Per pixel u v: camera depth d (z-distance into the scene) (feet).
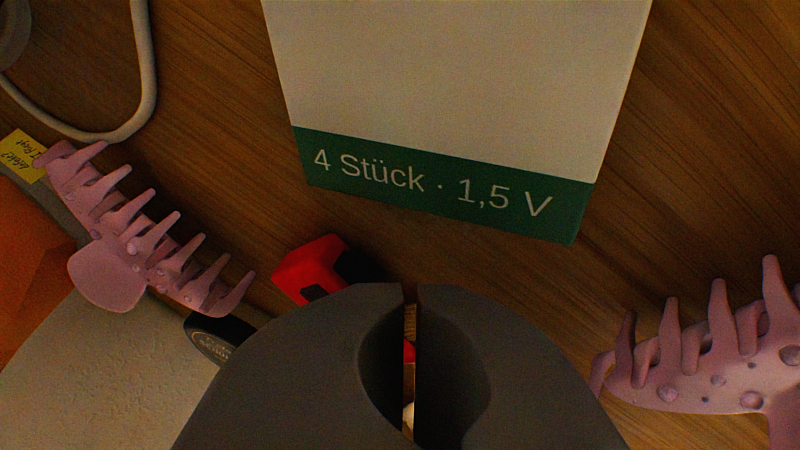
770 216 0.294
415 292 0.544
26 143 0.640
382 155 0.325
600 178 0.331
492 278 0.467
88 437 0.806
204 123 0.461
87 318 0.916
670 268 0.366
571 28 0.213
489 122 0.271
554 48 0.224
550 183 0.287
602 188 0.336
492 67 0.245
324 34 0.269
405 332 0.545
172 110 0.466
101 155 0.604
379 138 0.314
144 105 0.452
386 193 0.353
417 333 0.407
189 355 0.998
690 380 0.336
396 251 0.497
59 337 0.865
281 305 0.727
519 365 0.234
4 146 0.619
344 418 0.189
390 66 0.269
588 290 0.424
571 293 0.437
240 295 0.609
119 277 0.596
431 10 0.234
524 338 0.266
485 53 0.241
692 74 0.251
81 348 0.881
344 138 0.327
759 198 0.288
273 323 0.282
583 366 0.522
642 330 0.436
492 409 0.198
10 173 0.633
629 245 0.366
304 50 0.283
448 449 0.324
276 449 0.169
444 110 0.277
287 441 0.174
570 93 0.239
